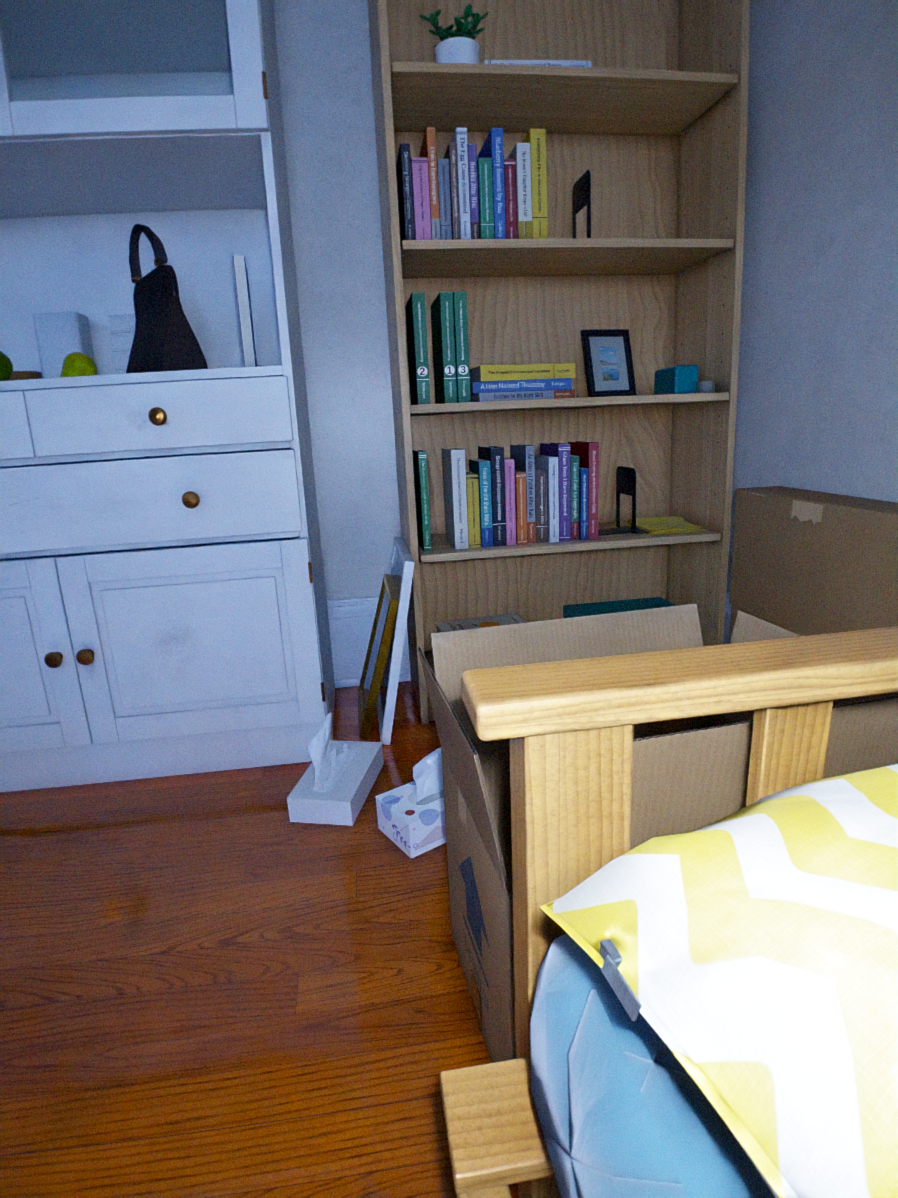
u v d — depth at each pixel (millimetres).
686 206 1647
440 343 1486
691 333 1688
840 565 1117
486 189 1399
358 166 1602
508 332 1717
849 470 1271
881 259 1139
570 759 402
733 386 1537
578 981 339
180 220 1545
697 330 1657
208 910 1024
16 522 1253
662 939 243
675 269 1671
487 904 680
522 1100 411
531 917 428
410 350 1552
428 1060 758
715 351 1585
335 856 1145
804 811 256
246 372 1264
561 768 402
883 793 253
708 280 1584
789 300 1397
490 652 895
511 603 1905
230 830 1235
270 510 1316
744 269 1544
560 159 1628
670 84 1376
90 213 1507
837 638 450
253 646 1383
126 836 1228
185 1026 816
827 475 1334
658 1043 289
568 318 1729
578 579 1915
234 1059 768
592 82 1359
